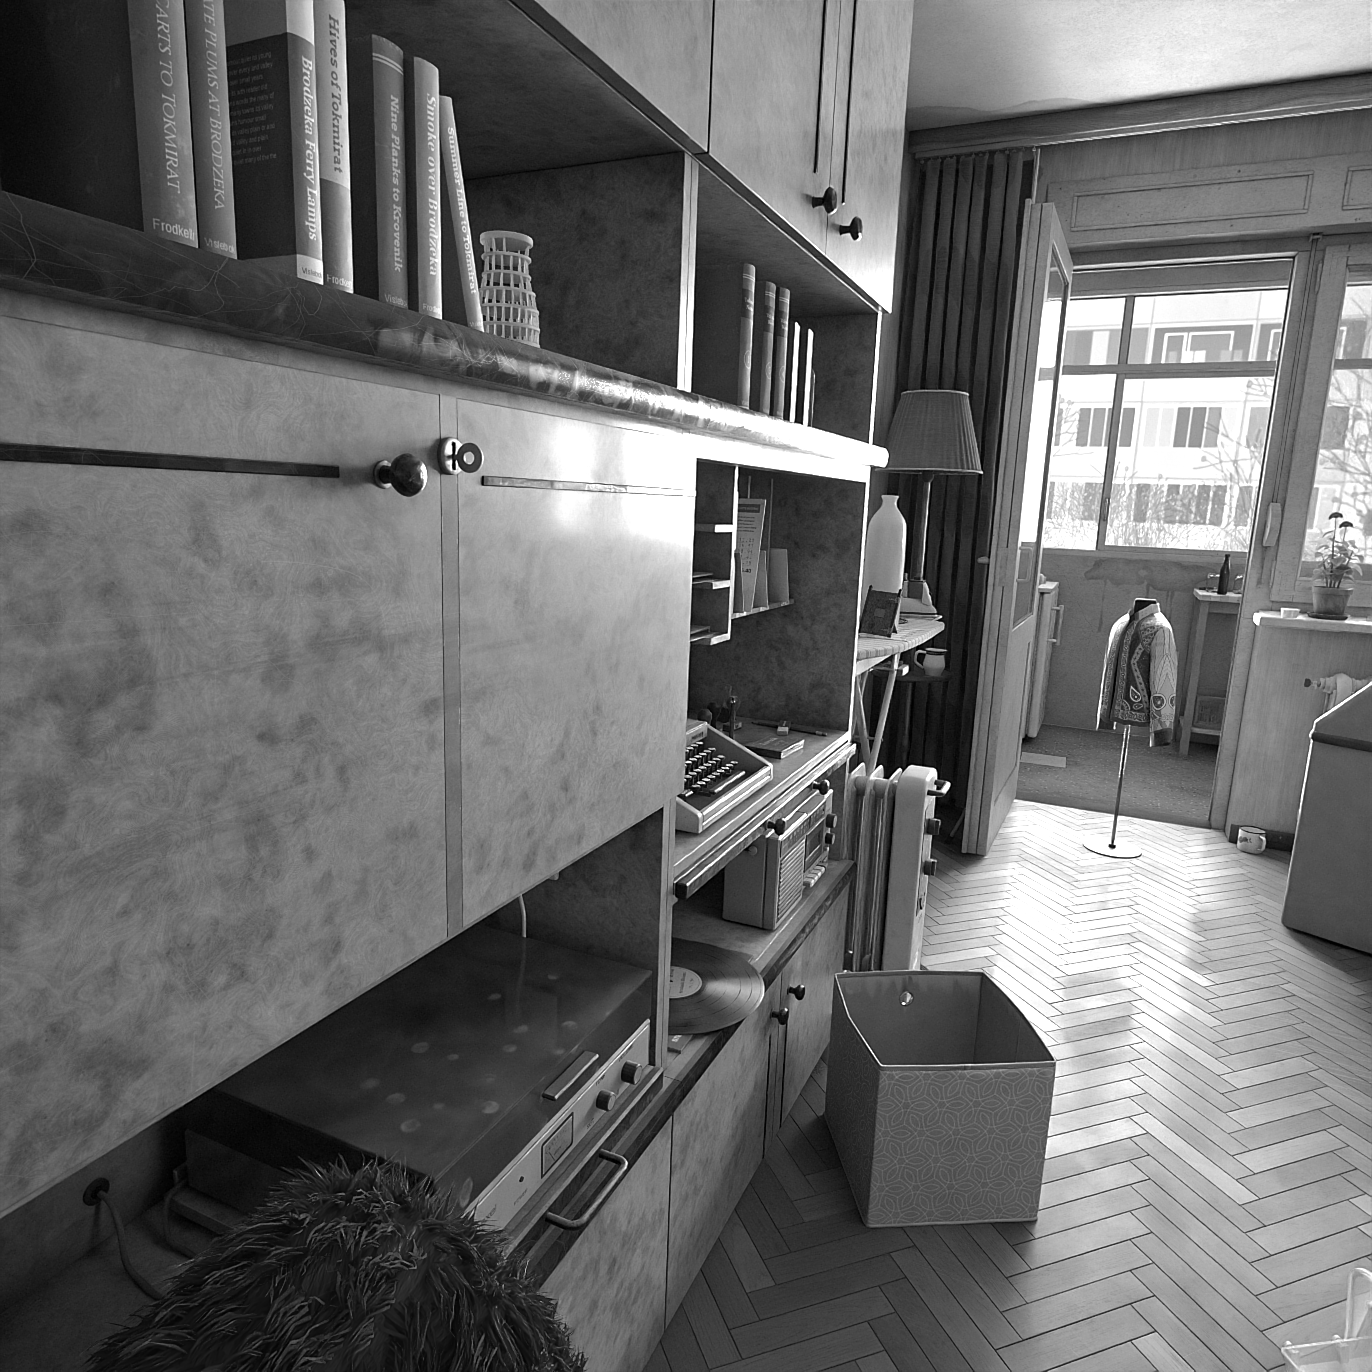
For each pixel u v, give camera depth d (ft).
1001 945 8.778
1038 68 9.573
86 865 1.571
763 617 6.664
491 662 2.540
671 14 3.028
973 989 6.182
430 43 2.631
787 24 3.916
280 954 1.979
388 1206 1.728
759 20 3.656
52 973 1.540
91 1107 1.629
